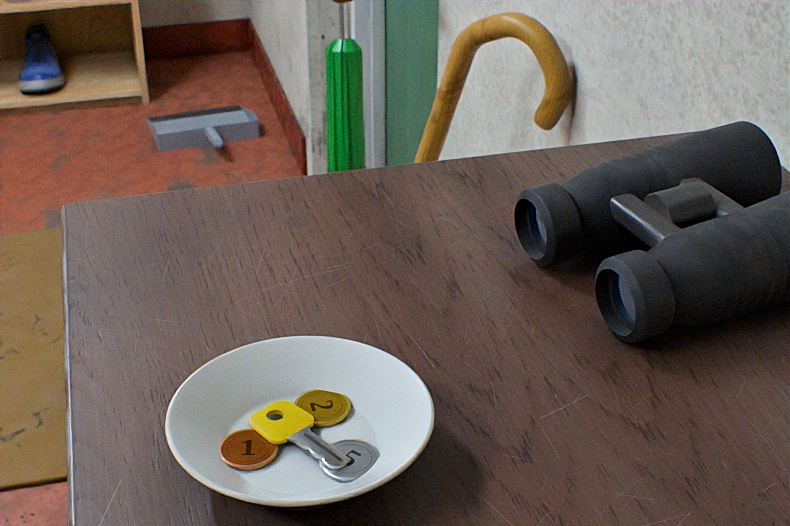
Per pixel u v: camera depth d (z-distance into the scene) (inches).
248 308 22.72
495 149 50.40
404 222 25.75
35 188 101.30
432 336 21.88
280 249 24.72
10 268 88.68
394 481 18.36
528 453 18.95
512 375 20.80
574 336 21.87
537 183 27.40
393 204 26.49
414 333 21.96
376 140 97.86
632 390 20.41
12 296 85.21
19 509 66.26
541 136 44.67
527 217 24.27
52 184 101.97
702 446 19.09
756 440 19.22
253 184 27.37
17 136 110.80
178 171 104.16
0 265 89.08
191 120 113.56
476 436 19.32
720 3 30.37
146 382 20.63
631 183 23.60
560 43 41.55
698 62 31.94
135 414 19.84
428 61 81.83
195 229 25.48
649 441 19.20
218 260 24.32
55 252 90.79
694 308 21.15
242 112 115.23
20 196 99.99
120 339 21.80
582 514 17.70
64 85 117.50
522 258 24.38
